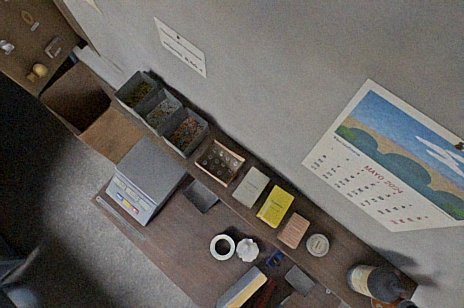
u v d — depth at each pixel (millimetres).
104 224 2117
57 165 2269
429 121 309
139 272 2007
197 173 858
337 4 279
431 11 223
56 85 1845
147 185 1223
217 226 1270
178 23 541
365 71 321
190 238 1252
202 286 1186
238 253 1202
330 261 775
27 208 2151
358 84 345
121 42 906
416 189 425
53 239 2076
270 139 683
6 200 2171
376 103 346
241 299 919
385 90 320
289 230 761
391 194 488
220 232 1261
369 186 522
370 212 607
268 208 770
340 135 459
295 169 724
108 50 1116
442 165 347
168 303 1941
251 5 365
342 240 794
